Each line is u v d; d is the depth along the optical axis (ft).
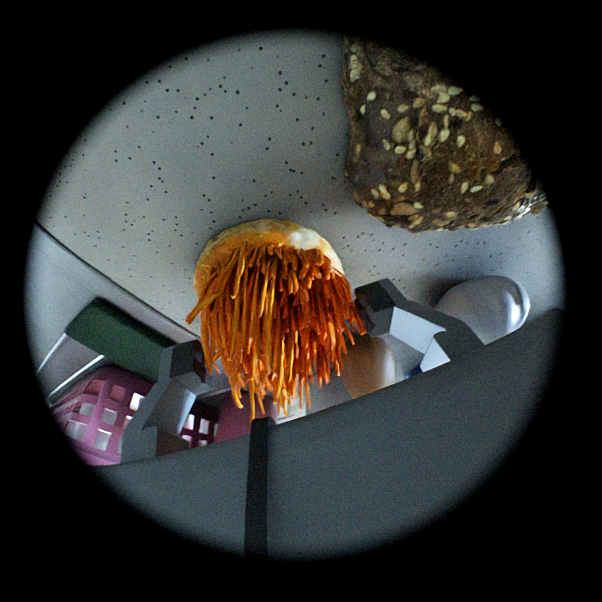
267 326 0.268
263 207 0.369
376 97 0.226
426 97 0.193
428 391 0.187
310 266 0.324
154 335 0.603
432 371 0.201
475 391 0.177
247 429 0.765
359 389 0.514
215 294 0.301
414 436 0.165
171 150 0.303
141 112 0.264
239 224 0.388
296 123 0.287
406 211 0.285
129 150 0.297
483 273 0.473
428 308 0.276
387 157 0.260
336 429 0.180
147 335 0.585
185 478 0.170
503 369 0.183
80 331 0.561
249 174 0.332
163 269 0.451
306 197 0.359
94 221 0.370
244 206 0.367
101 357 0.695
